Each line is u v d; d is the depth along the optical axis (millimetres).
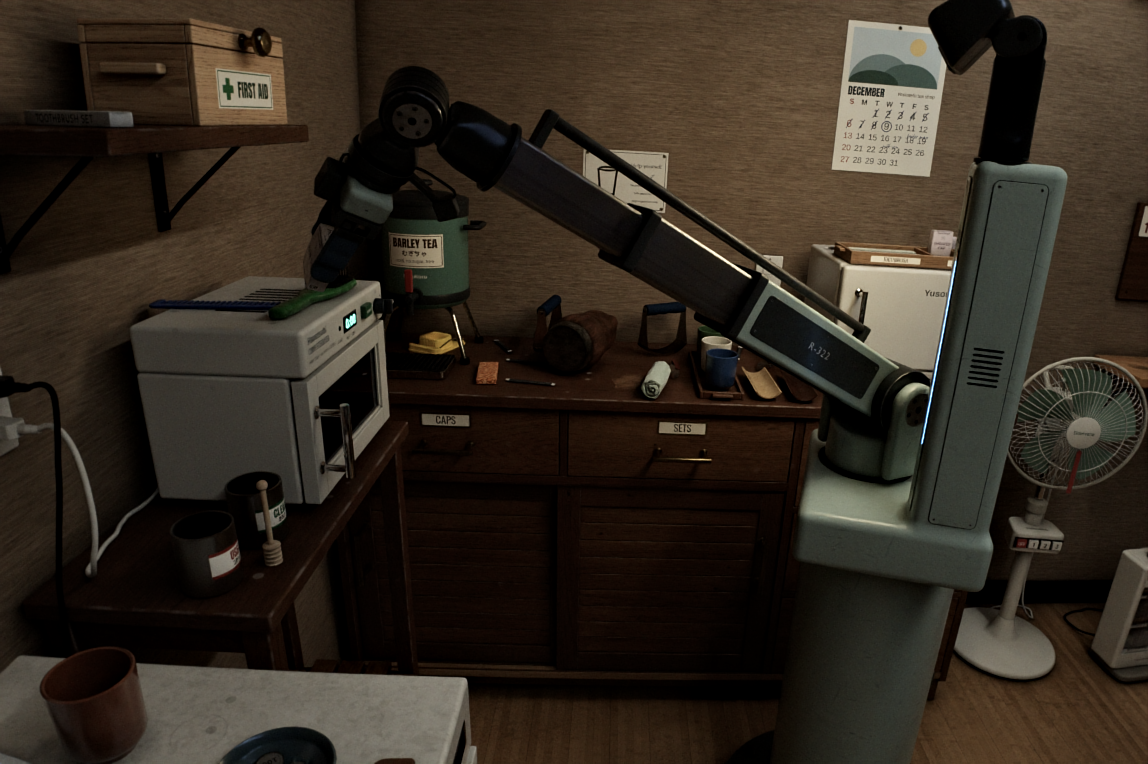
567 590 1693
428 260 1602
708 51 1724
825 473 1182
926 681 1256
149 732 614
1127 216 1911
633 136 1780
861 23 1719
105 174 858
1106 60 1774
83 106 810
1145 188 1888
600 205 838
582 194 823
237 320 900
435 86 724
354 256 1747
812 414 1560
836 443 1194
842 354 1066
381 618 1720
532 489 1625
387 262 1621
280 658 801
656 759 1655
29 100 726
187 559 748
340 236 775
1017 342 917
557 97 1740
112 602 746
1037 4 1723
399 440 1208
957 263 928
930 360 1605
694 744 1703
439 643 1751
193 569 753
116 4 850
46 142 602
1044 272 887
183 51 752
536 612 1740
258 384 885
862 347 1082
